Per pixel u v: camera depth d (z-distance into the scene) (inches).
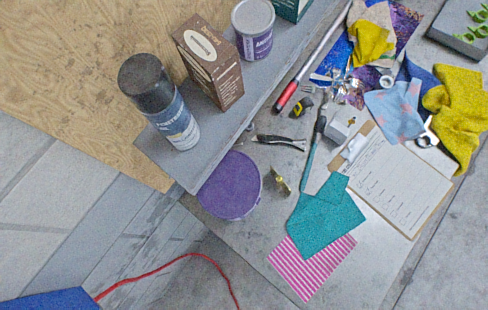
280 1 22.25
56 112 15.00
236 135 21.06
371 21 38.76
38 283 23.47
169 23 18.27
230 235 34.14
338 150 35.66
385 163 34.29
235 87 20.11
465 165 33.08
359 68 38.69
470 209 63.78
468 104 33.43
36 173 17.19
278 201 34.66
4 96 12.42
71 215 22.12
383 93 36.62
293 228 33.25
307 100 35.56
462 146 33.17
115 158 21.34
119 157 21.69
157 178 28.88
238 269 66.00
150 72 13.88
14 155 15.33
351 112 36.98
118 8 14.66
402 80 37.35
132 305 49.67
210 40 17.59
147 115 15.59
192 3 19.01
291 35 23.04
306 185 34.83
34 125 14.36
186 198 36.21
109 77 16.64
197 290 65.72
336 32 40.96
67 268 25.85
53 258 23.30
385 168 34.11
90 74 15.45
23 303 21.91
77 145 17.49
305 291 31.18
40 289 24.17
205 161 20.65
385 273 30.88
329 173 34.92
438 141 34.47
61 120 15.53
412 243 31.44
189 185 20.24
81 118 16.60
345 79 37.87
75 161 19.32
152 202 33.24
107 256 31.21
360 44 38.08
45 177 17.93
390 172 33.90
